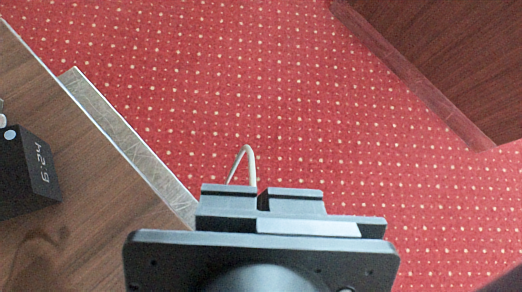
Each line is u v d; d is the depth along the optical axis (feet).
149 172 1.275
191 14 4.247
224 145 3.836
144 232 0.418
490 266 3.964
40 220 1.090
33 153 0.996
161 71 3.962
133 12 4.119
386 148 4.173
